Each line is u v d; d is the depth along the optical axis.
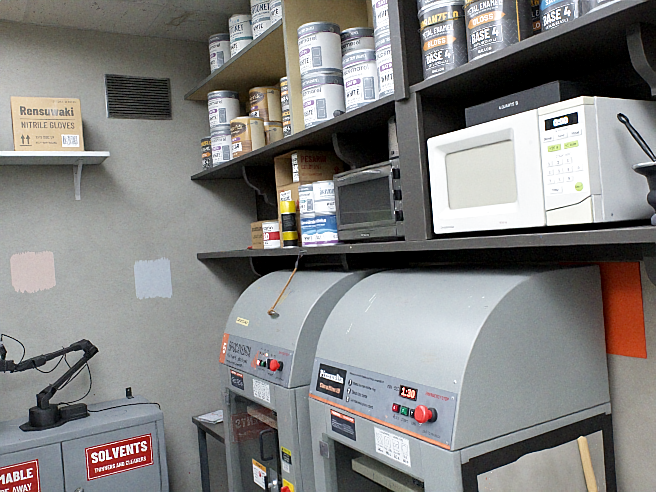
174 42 3.523
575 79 1.736
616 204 1.351
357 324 1.846
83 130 3.258
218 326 3.598
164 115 3.470
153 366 3.401
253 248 3.093
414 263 2.452
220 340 3.602
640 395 1.653
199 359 3.534
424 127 1.820
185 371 3.490
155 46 3.467
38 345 3.114
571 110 1.332
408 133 1.794
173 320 3.466
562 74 1.685
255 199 3.745
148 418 2.924
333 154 2.678
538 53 1.457
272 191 3.179
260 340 2.354
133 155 3.385
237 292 3.666
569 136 1.340
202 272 3.561
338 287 2.200
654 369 1.614
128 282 3.348
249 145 2.949
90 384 2.989
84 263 3.238
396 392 1.585
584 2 1.296
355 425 1.728
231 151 3.193
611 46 1.446
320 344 1.970
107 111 3.315
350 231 2.191
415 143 1.769
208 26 3.378
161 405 3.416
